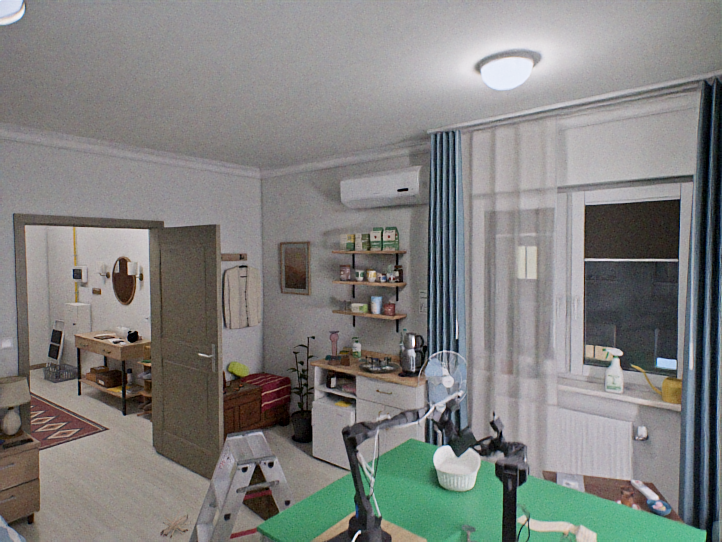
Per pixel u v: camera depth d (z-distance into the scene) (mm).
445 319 3414
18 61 2246
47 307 7599
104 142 3824
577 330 3259
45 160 3594
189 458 3959
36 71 2366
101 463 4114
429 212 3517
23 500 3158
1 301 3399
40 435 4755
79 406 5638
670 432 2876
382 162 4155
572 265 3264
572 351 3285
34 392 6235
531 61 2203
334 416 3943
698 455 2582
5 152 3403
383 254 4182
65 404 5721
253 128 3425
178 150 4160
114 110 2996
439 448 2407
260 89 2607
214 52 2129
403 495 2137
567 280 3309
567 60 2253
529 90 2662
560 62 2275
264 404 4667
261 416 4672
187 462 3981
